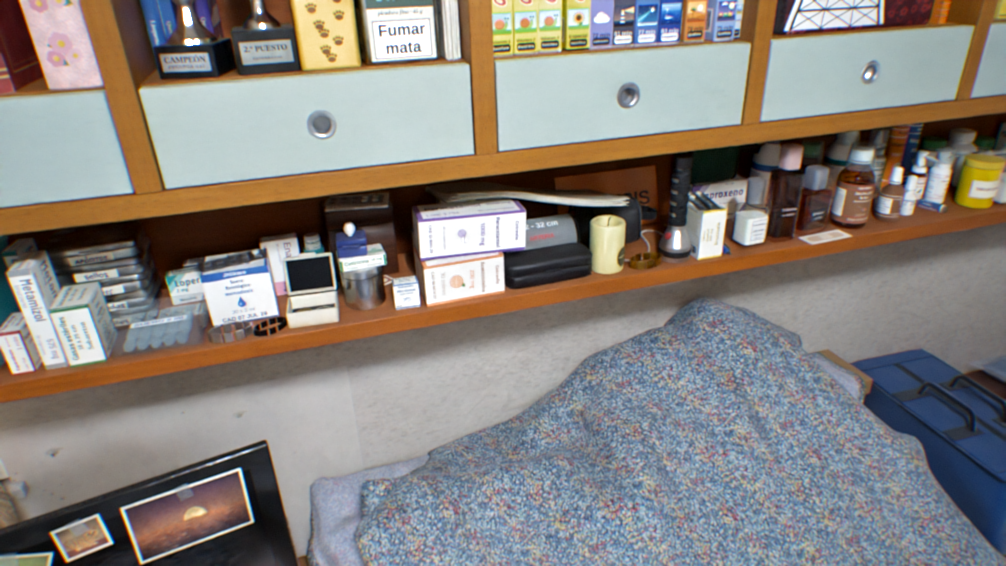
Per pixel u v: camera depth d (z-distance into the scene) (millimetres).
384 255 901
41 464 1075
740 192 1168
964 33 942
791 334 1313
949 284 1576
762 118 899
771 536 1067
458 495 1048
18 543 866
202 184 716
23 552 875
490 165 806
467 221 896
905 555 1118
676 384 1180
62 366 808
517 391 1313
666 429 1131
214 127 695
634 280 997
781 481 1113
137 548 953
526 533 1046
